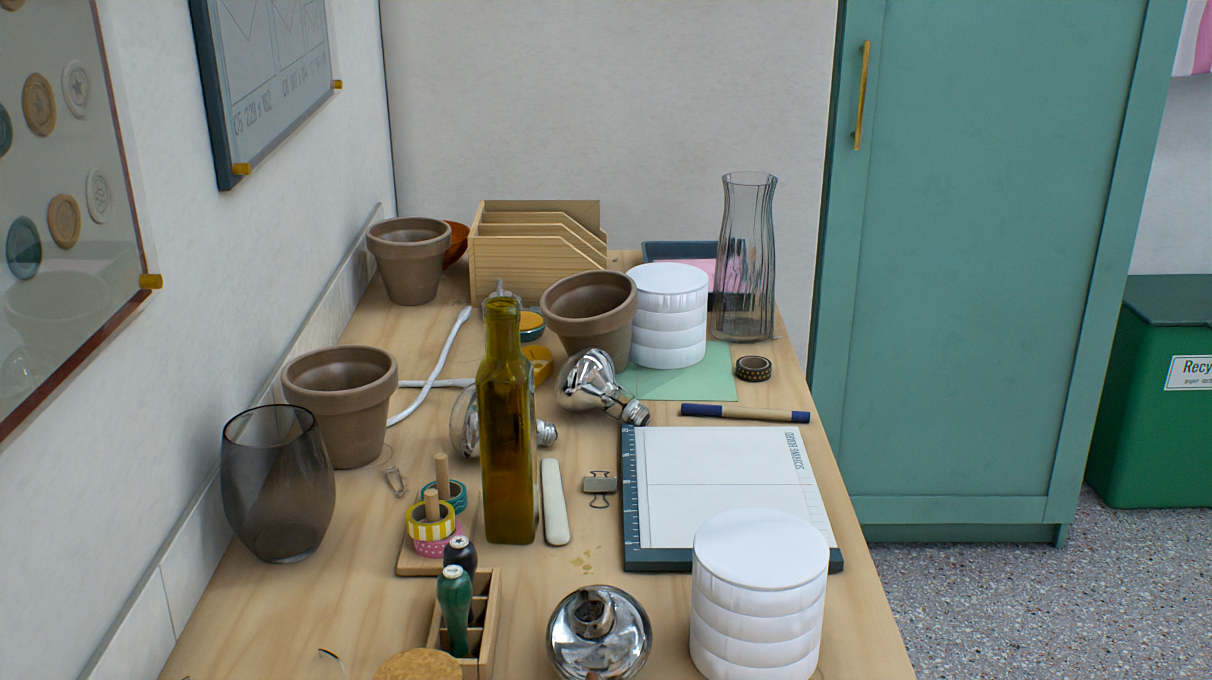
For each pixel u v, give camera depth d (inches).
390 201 67.73
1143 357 95.78
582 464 42.83
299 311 47.59
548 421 46.01
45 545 26.01
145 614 30.91
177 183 34.05
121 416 30.09
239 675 31.96
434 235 58.58
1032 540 98.13
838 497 40.70
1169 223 104.21
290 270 46.24
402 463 42.88
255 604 34.94
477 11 64.34
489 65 65.70
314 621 34.18
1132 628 87.39
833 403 89.98
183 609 33.69
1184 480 101.62
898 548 97.26
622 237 70.45
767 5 64.29
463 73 65.89
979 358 88.63
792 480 41.05
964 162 81.59
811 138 67.73
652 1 64.16
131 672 30.00
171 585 32.76
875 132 80.58
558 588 35.71
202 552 35.28
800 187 69.08
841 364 88.44
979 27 77.37
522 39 65.05
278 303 44.54
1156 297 98.14
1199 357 95.50
